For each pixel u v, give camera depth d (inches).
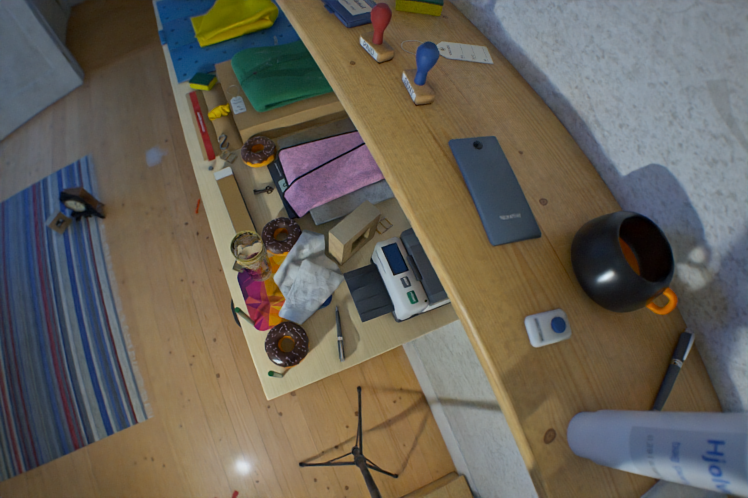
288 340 28.95
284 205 31.99
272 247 29.78
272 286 30.25
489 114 15.39
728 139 8.38
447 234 13.34
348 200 31.18
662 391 11.26
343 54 16.42
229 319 64.54
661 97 10.18
